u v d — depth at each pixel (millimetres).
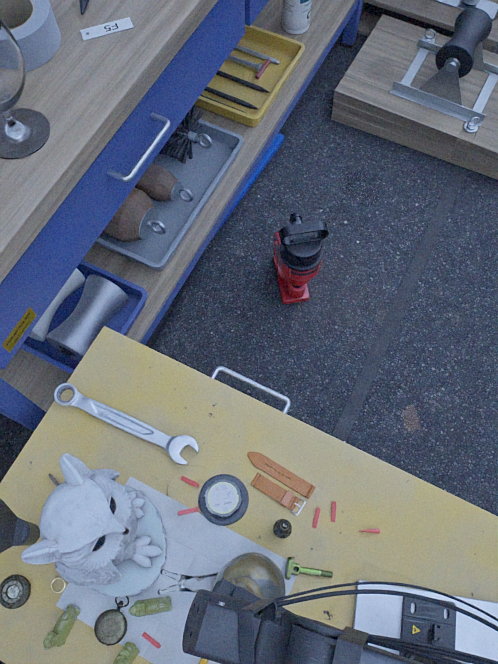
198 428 917
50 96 768
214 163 1538
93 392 941
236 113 1548
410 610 795
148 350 969
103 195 891
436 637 775
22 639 803
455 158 1782
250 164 1546
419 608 796
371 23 2025
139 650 791
